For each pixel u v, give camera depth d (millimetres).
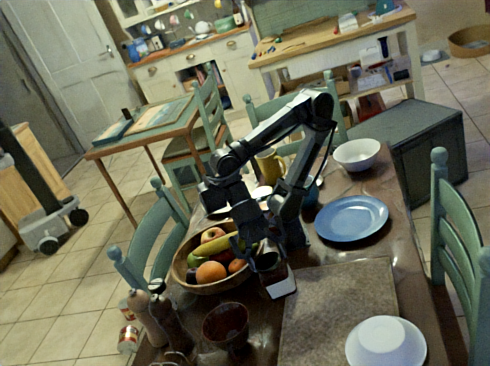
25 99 5058
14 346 2493
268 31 3105
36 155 3934
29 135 3897
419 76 2575
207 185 1017
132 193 3776
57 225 3299
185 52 4152
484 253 755
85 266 2989
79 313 2553
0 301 2975
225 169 1004
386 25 2429
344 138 2019
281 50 2675
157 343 1026
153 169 4089
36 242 3260
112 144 2793
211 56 4138
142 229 1407
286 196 1100
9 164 3003
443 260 1196
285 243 1184
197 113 2800
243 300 1077
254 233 1047
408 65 2830
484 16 4005
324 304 972
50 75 4730
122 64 4577
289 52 2585
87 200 3987
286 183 1116
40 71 4717
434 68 3871
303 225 1247
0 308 2898
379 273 995
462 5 3981
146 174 4040
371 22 2469
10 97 5079
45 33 4498
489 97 3086
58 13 4374
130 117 3030
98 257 3033
